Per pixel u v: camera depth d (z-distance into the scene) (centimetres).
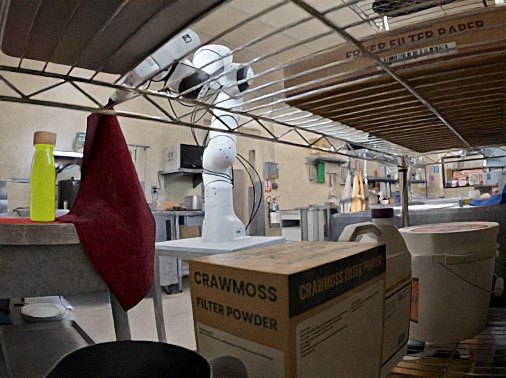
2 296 43.3
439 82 32.7
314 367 26.4
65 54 22.4
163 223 325.2
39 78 282.9
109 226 62.5
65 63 24.0
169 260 325.5
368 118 50.0
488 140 66.3
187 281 397.4
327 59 38.3
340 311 30.3
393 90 36.4
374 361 36.4
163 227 324.7
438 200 177.2
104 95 349.5
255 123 548.6
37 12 15.2
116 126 70.9
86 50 22.1
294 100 41.3
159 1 18.0
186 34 83.5
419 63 30.8
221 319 29.2
